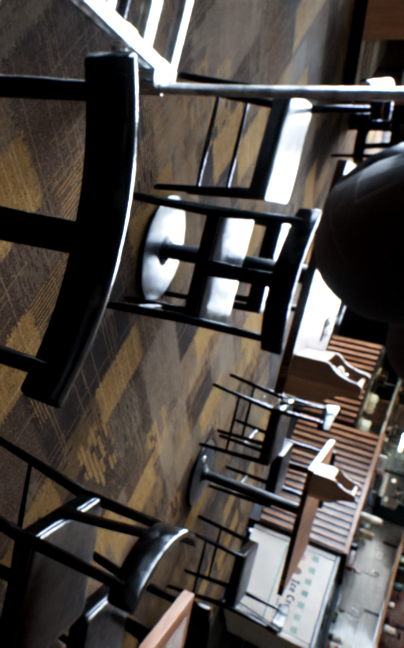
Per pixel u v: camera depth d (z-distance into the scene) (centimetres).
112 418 323.5
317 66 468.8
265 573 690.6
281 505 465.9
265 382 623.2
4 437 238.3
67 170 227.9
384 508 904.8
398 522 912.6
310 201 574.2
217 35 307.5
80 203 99.7
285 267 218.3
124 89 89.3
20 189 206.9
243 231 256.3
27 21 189.2
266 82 385.9
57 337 99.7
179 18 209.6
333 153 596.9
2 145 193.5
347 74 543.0
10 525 175.4
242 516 696.9
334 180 238.3
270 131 266.3
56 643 333.5
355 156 565.1
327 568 679.2
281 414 444.5
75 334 98.9
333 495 412.5
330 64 497.3
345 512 702.8
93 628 224.5
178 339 378.2
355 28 516.6
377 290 5.2
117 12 209.4
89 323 98.6
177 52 212.0
